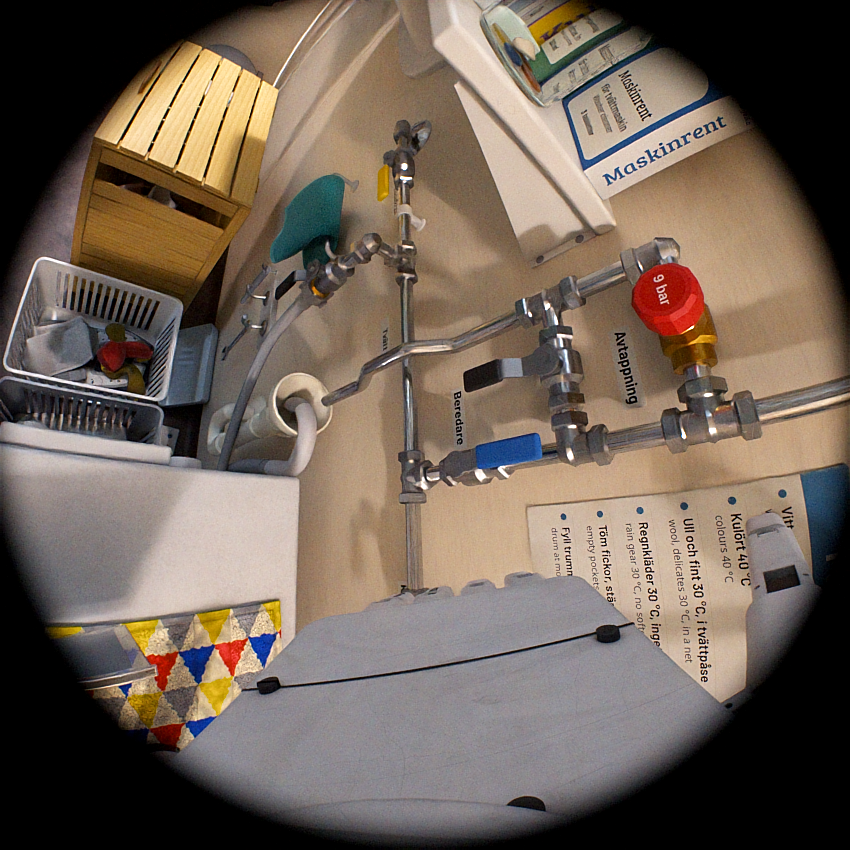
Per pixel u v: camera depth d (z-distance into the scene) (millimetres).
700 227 244
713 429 192
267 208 1008
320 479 536
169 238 804
